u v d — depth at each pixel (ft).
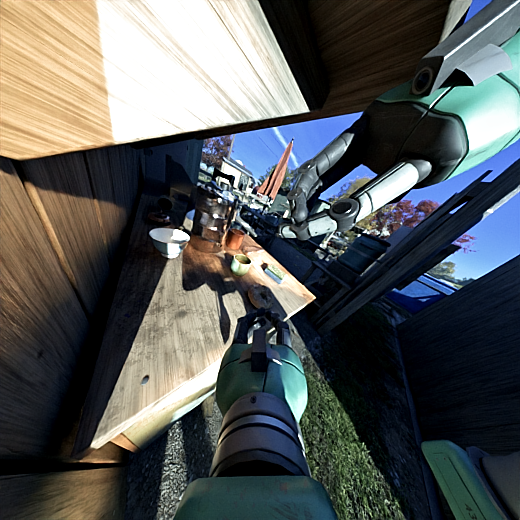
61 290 0.439
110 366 0.507
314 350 4.045
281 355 0.390
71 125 0.234
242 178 17.611
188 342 0.683
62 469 0.494
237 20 0.266
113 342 0.567
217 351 0.703
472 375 3.383
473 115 0.193
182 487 1.561
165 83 0.263
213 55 0.276
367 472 2.258
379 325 7.386
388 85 0.380
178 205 2.667
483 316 4.421
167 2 0.217
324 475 2.064
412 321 7.213
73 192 0.509
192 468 1.684
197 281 1.081
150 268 0.995
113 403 0.442
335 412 2.871
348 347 4.766
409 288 12.202
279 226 0.406
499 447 2.304
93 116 0.241
